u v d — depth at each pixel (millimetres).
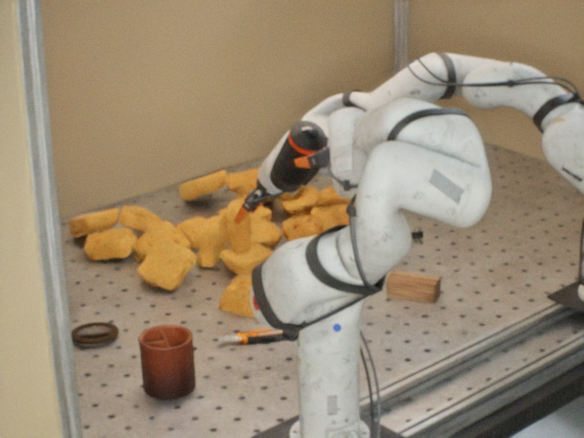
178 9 3008
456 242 2807
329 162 2008
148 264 2610
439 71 2381
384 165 1604
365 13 3439
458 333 2404
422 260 2719
